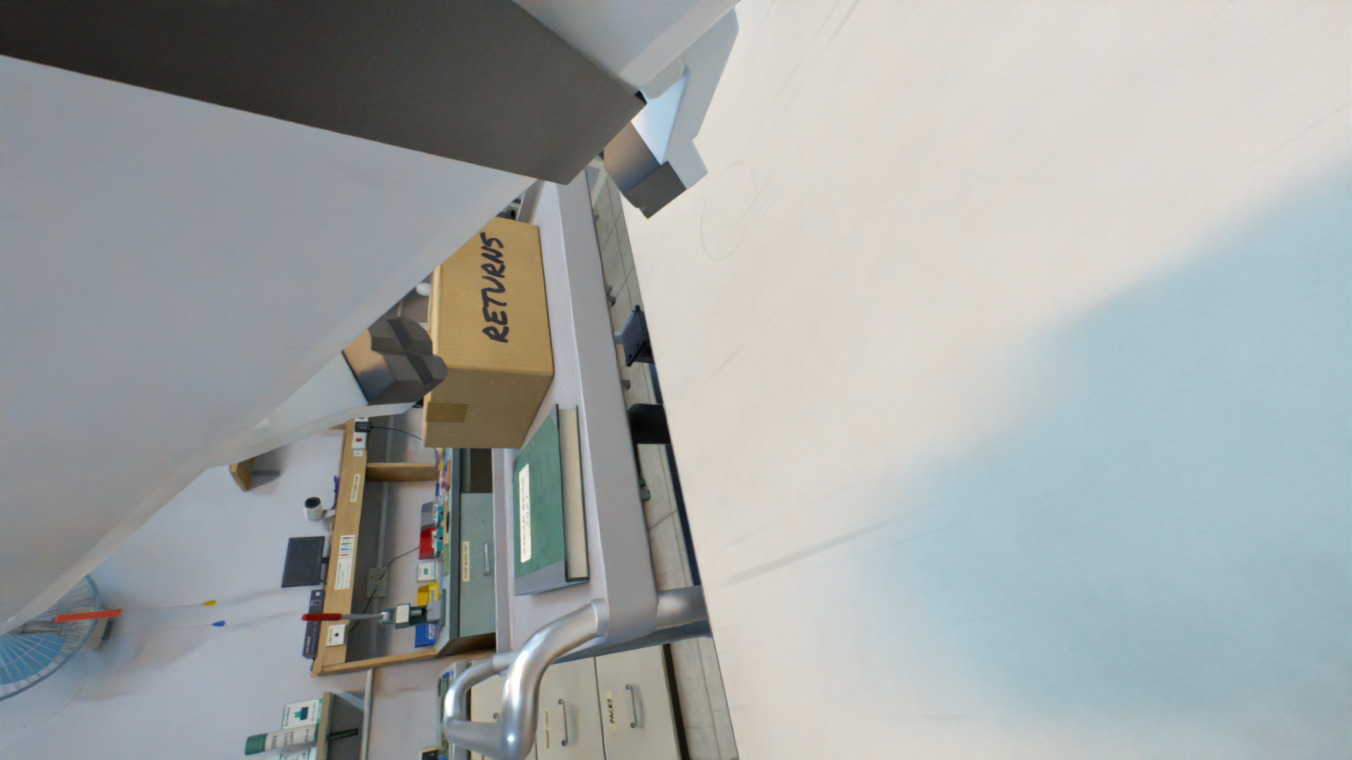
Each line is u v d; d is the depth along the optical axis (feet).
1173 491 0.459
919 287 0.702
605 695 5.391
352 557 6.275
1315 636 0.384
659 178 0.284
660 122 0.249
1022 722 0.556
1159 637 0.461
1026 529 0.564
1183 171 0.467
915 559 0.682
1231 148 0.440
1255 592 0.412
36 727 5.039
